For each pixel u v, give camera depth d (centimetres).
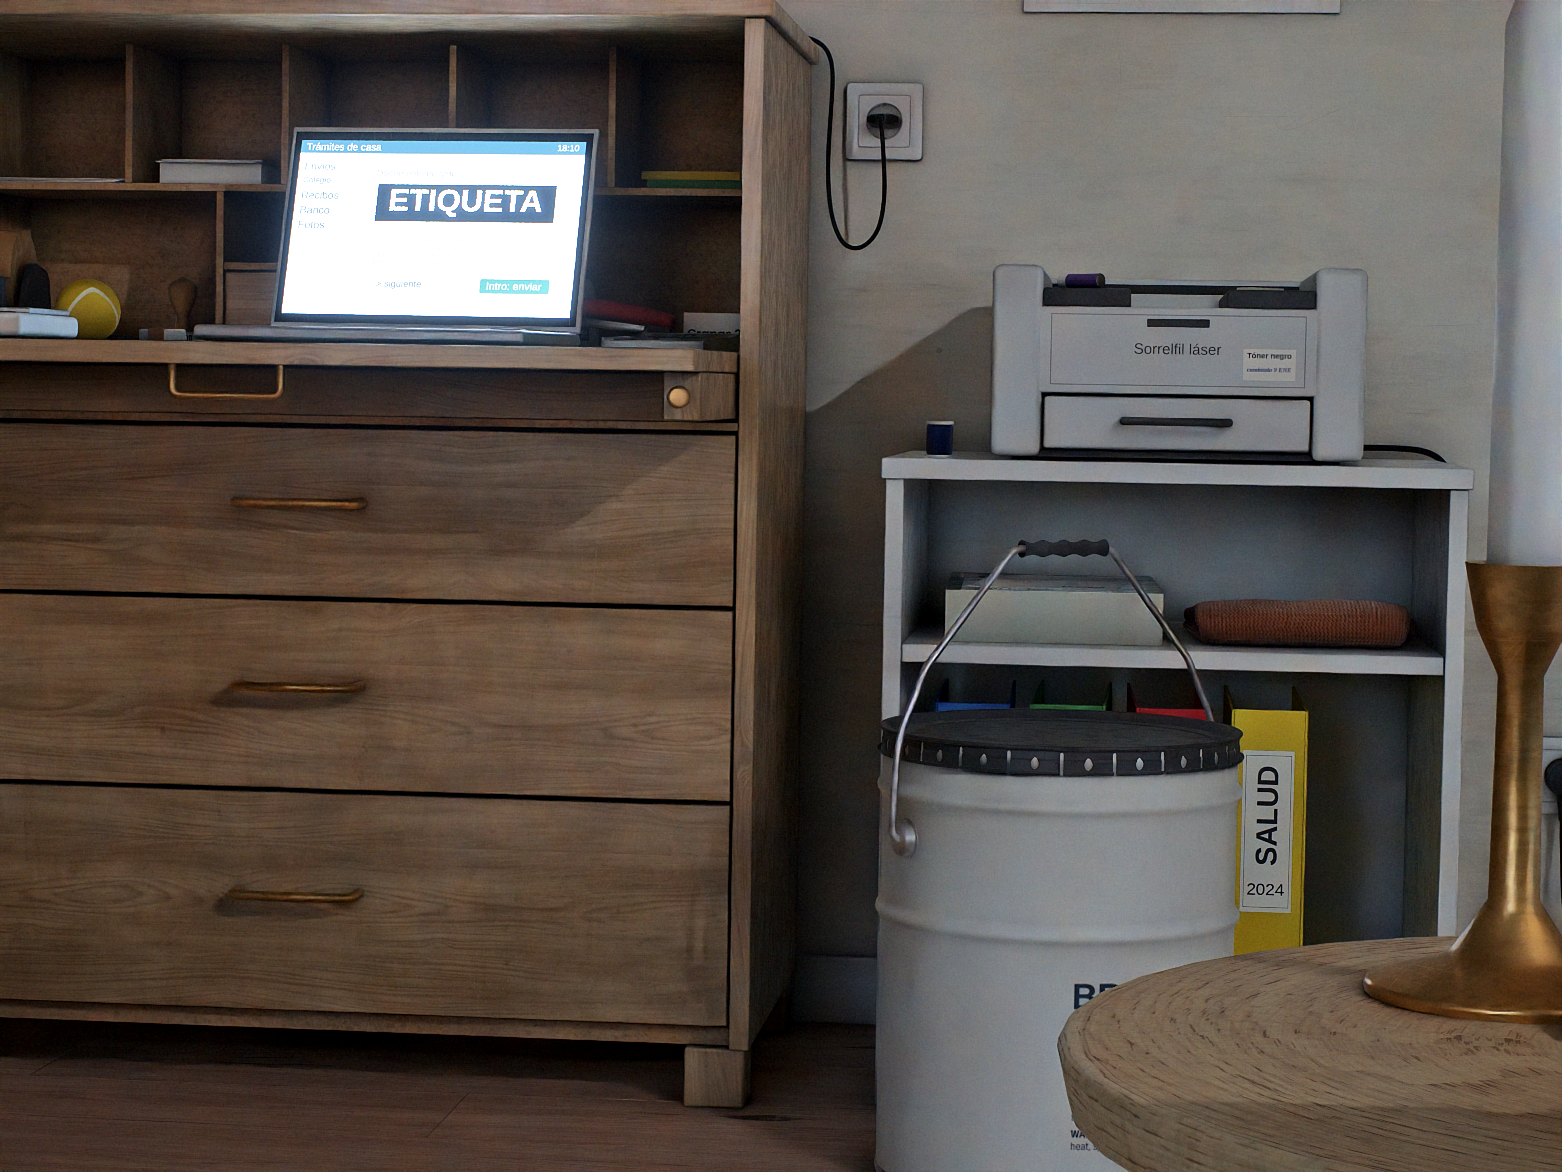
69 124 358.5
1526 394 97.2
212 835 316.1
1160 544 347.9
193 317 358.2
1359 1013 96.1
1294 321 307.2
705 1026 313.8
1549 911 347.9
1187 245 348.1
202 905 316.6
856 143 350.5
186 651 315.3
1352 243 346.1
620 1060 334.6
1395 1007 97.2
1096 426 309.2
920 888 278.9
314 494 313.0
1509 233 97.4
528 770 312.2
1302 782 313.7
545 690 311.6
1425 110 344.4
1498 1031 93.8
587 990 312.8
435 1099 315.0
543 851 312.5
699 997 311.6
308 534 313.3
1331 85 345.4
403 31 322.9
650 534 309.5
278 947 316.0
